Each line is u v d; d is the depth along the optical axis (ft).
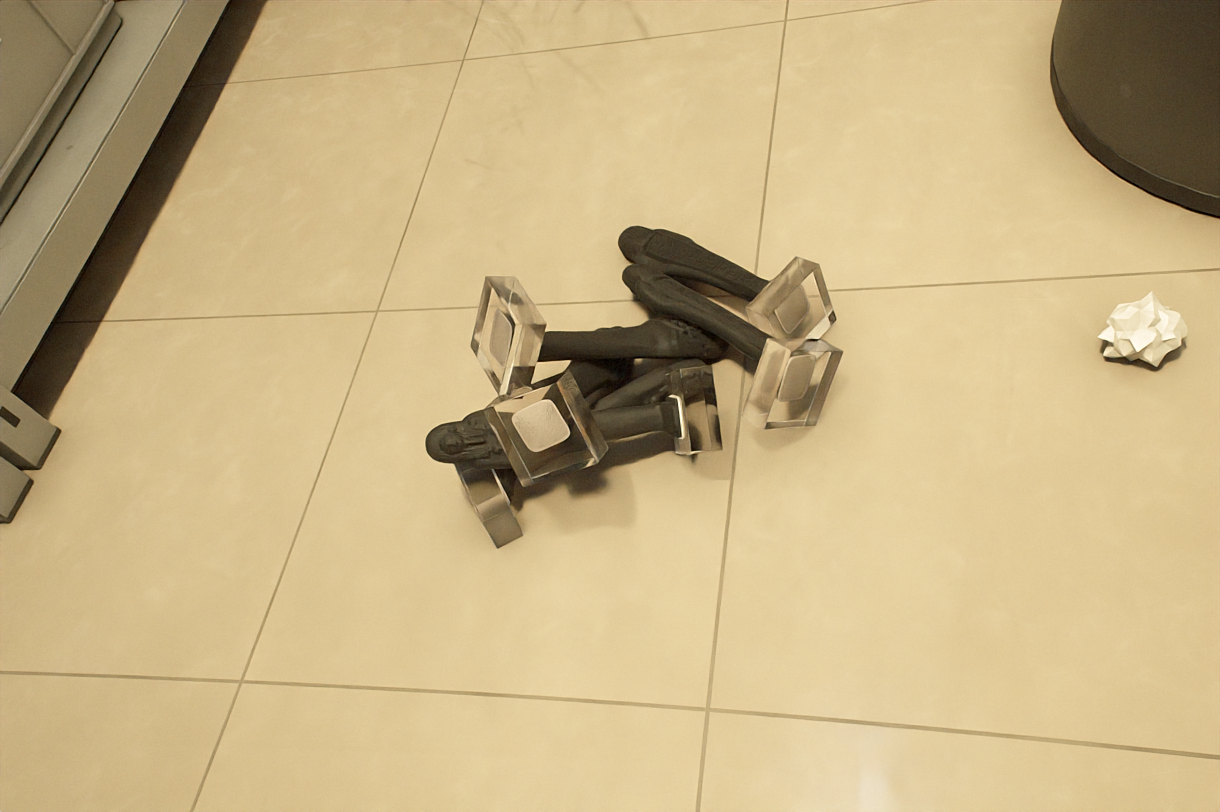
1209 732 1.916
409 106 3.558
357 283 3.133
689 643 2.237
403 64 3.700
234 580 2.631
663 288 2.618
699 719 2.142
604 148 3.198
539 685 2.269
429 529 2.570
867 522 2.291
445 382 2.827
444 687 2.324
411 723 2.297
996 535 2.205
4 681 2.634
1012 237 2.624
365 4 3.969
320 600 2.534
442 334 2.930
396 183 3.350
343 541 2.615
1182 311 2.394
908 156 2.863
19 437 2.946
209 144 3.710
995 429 2.341
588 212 3.059
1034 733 1.979
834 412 2.468
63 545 2.835
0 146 3.137
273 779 2.308
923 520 2.262
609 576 2.373
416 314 3.000
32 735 2.527
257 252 3.324
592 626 2.315
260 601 2.576
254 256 3.317
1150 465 2.211
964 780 1.962
